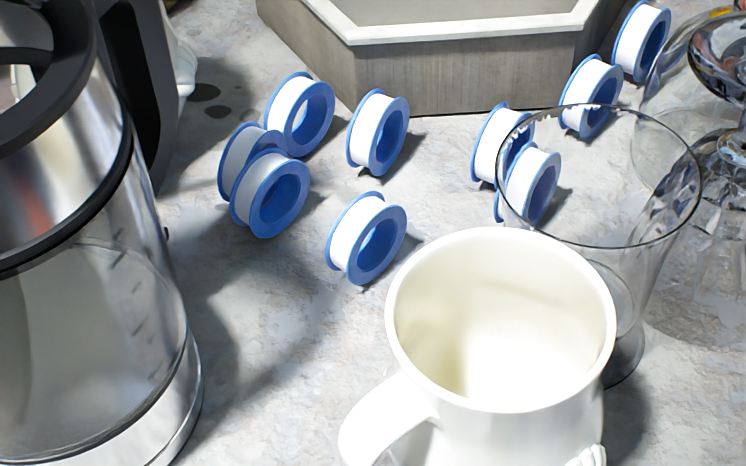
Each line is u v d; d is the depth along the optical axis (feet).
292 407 1.599
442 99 1.981
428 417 1.223
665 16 2.001
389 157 1.908
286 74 2.117
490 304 1.455
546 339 1.480
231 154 1.780
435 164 1.932
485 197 1.872
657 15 1.960
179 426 1.522
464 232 1.338
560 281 1.346
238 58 2.157
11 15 1.292
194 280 1.771
